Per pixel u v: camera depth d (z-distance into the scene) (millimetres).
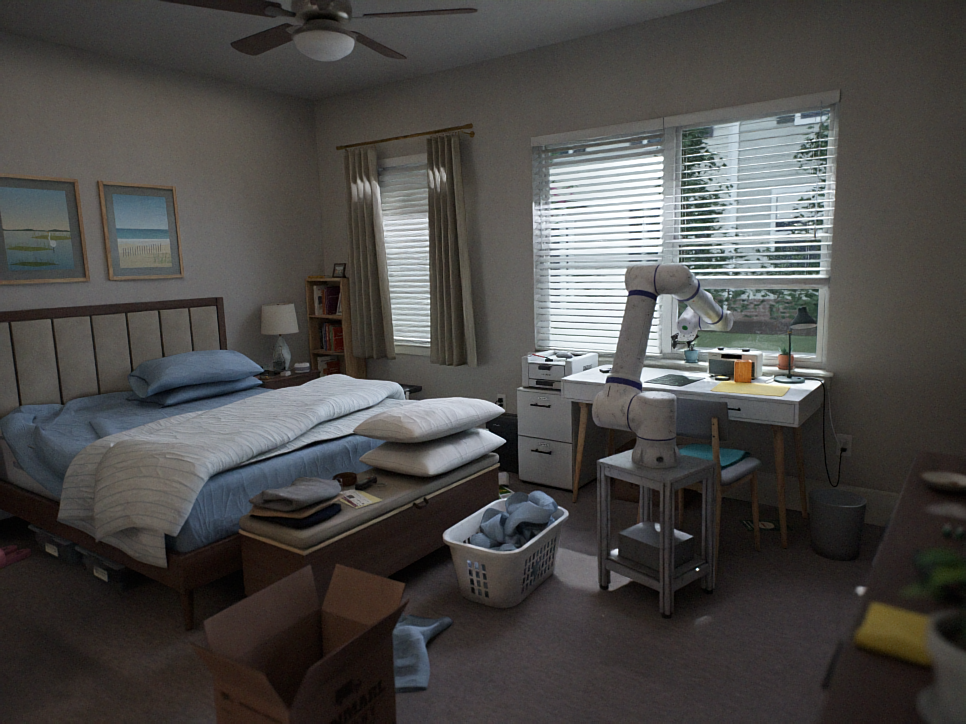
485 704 2241
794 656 2465
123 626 2803
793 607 2795
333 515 2659
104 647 2657
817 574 3070
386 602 2150
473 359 4850
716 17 3734
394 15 2900
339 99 5479
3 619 2903
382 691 2070
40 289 4136
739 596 2890
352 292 5465
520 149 4559
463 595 2934
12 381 3977
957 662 795
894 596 1157
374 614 2153
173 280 4786
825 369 3719
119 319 4424
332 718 1892
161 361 4303
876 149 3383
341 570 2282
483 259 4857
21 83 4003
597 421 2948
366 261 5348
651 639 2586
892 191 3367
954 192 3228
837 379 3617
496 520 3066
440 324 4946
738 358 3721
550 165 4456
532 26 3983
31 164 4063
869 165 3408
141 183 4572
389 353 5334
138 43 4138
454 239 4812
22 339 4000
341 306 5447
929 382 3383
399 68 4772
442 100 4883
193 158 4851
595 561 3243
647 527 2995
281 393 3807
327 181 5688
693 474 2748
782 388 3440
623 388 2896
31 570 3355
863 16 3347
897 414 3480
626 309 3024
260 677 1709
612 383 2923
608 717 2165
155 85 4611
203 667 2499
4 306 3997
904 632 1039
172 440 2855
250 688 1808
